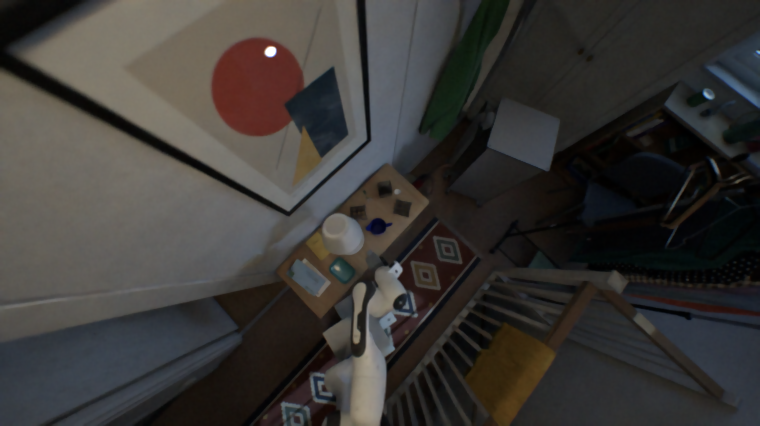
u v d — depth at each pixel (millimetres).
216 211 515
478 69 870
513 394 917
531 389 913
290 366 1752
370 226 1156
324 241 862
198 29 256
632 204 1650
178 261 533
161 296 555
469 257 1990
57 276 336
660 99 1345
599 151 1763
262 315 1818
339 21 393
